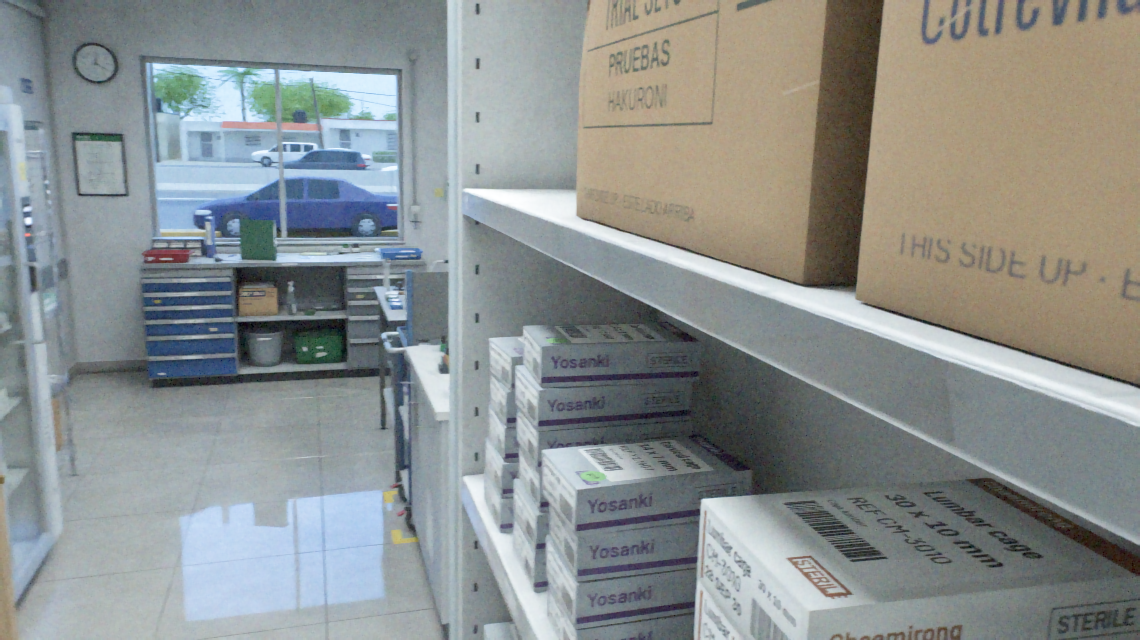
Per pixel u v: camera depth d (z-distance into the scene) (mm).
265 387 6389
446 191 7143
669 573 637
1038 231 219
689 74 416
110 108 6363
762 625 362
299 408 5915
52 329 6104
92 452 5025
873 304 284
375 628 3289
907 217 265
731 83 375
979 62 236
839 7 304
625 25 495
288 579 3637
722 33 382
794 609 335
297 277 6912
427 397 3157
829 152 315
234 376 6460
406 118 6964
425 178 7101
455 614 1061
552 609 689
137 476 4689
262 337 6510
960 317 245
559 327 778
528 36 923
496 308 973
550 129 949
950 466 564
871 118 317
